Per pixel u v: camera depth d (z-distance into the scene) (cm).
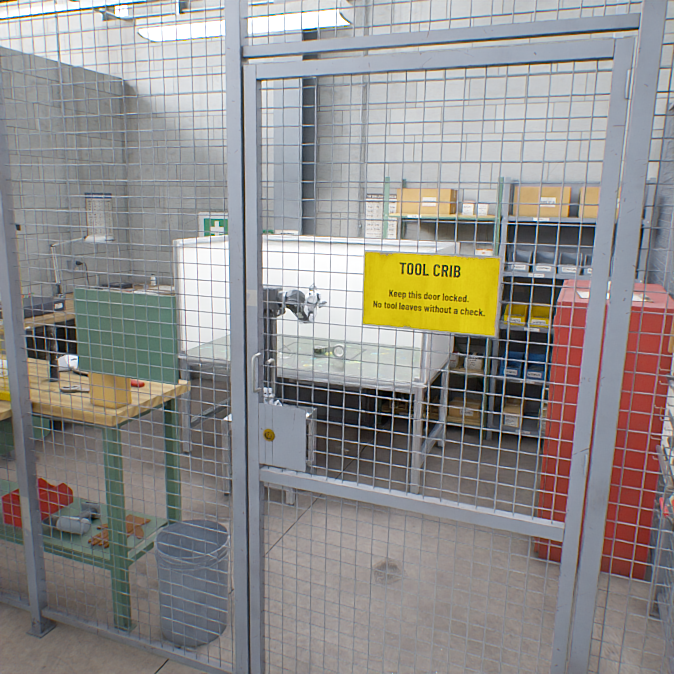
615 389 154.5
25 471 240.0
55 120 518.9
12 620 263.3
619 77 142.1
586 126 447.9
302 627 261.9
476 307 163.6
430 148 491.8
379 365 399.1
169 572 243.1
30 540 246.4
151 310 209.6
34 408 245.4
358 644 252.4
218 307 464.1
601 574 302.6
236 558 209.3
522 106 461.2
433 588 289.6
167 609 248.5
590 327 154.4
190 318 431.1
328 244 459.0
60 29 601.0
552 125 456.1
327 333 472.9
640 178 143.9
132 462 420.9
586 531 163.8
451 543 327.8
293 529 339.2
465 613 272.4
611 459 158.0
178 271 408.0
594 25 142.4
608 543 300.9
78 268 550.4
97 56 591.1
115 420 232.9
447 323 167.3
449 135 484.5
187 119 567.7
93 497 371.4
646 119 141.2
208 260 445.6
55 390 259.9
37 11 387.6
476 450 450.5
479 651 249.6
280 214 517.8
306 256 467.1
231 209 185.2
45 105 508.1
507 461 432.3
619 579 298.8
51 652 245.3
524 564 309.9
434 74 480.2
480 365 473.4
